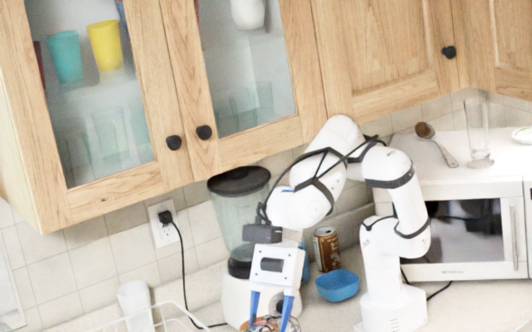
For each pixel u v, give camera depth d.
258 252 2.064
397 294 2.354
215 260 2.663
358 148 2.025
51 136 2.037
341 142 2.129
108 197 2.131
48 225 2.079
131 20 2.063
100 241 2.488
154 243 2.563
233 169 2.429
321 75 2.322
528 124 2.858
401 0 2.381
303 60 2.286
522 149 2.570
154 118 2.140
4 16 1.932
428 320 2.413
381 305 2.355
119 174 2.135
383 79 2.417
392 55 2.405
